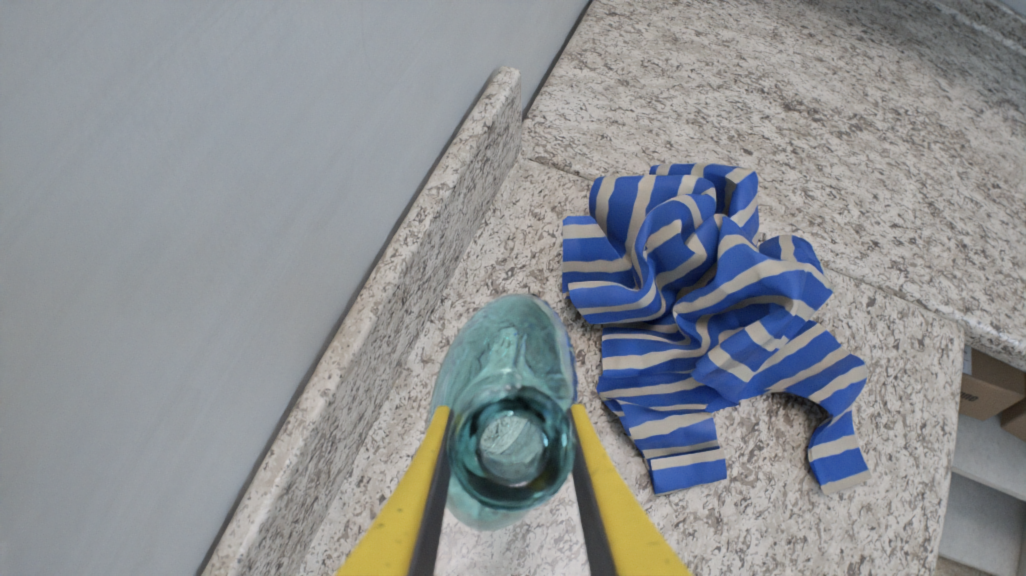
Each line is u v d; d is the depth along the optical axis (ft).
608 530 0.318
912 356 1.520
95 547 0.759
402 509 0.335
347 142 1.053
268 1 0.730
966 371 2.520
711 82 1.969
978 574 3.883
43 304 0.573
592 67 2.003
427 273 1.438
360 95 1.033
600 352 1.550
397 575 0.277
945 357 1.515
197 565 1.042
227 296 0.888
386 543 0.300
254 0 0.706
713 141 1.852
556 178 1.794
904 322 1.565
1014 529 3.613
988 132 1.894
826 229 1.703
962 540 3.621
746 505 1.371
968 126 1.903
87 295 0.630
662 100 1.931
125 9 0.536
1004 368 2.519
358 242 1.234
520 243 1.697
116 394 0.725
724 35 2.081
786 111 1.912
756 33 2.089
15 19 0.426
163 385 0.811
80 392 0.663
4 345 0.537
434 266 1.466
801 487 1.383
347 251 1.203
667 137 1.860
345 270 1.224
